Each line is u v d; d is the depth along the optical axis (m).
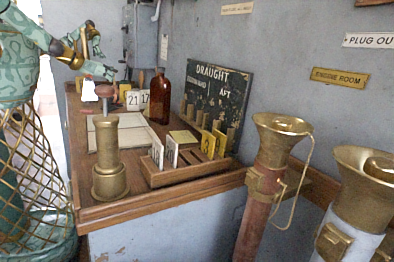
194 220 0.542
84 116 0.844
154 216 0.469
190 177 0.522
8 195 1.032
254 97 0.557
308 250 0.472
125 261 0.480
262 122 0.391
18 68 0.787
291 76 0.458
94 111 0.907
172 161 0.509
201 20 0.722
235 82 0.589
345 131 0.380
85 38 1.139
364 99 0.351
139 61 1.061
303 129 0.364
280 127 0.347
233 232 0.658
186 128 0.827
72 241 1.192
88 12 1.293
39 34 0.613
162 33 1.011
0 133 0.960
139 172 0.534
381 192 0.223
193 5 0.754
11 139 2.432
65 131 1.492
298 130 0.372
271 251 0.567
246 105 0.577
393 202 0.228
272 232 0.556
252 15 0.531
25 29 0.587
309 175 0.436
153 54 1.081
